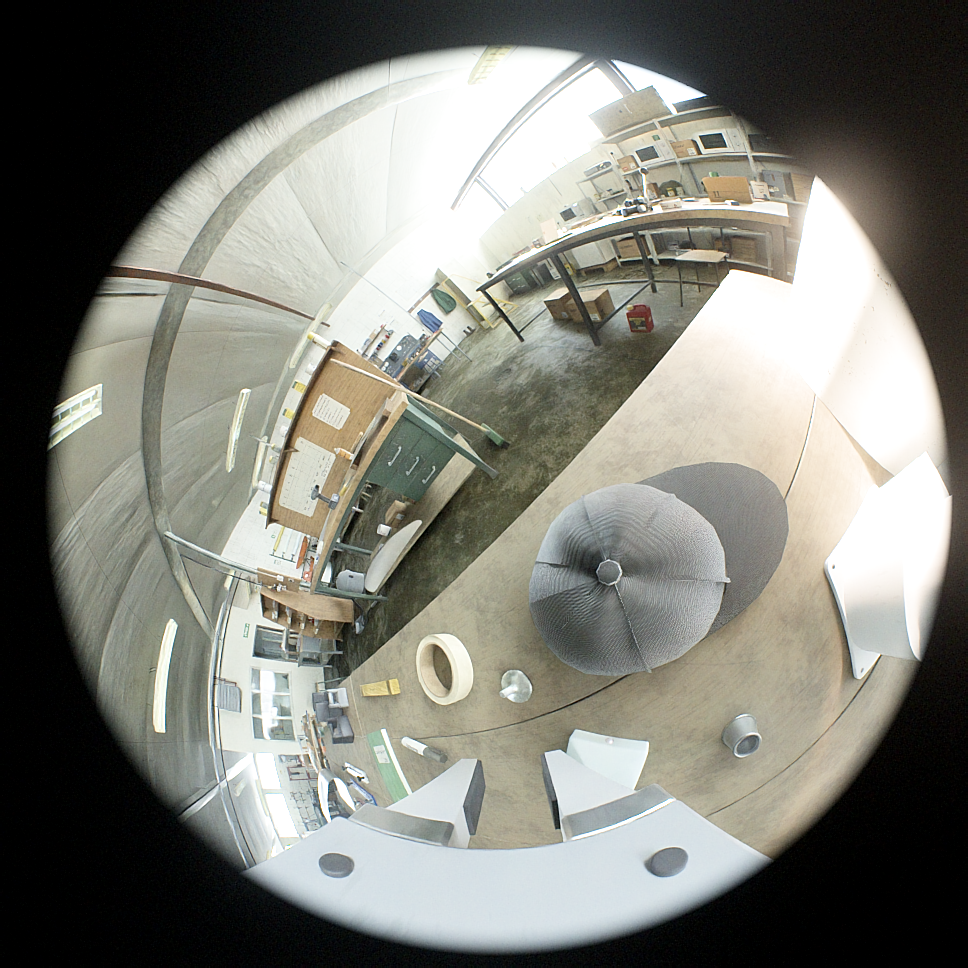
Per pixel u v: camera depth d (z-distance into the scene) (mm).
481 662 205
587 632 88
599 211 985
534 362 1834
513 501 1328
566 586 112
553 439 1304
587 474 217
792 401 63
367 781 186
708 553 78
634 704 99
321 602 2233
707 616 70
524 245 2484
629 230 327
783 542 62
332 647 2481
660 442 171
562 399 1387
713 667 74
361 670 383
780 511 68
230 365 892
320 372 1025
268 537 3471
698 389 151
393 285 2945
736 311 107
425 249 2569
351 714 352
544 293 2708
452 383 3200
